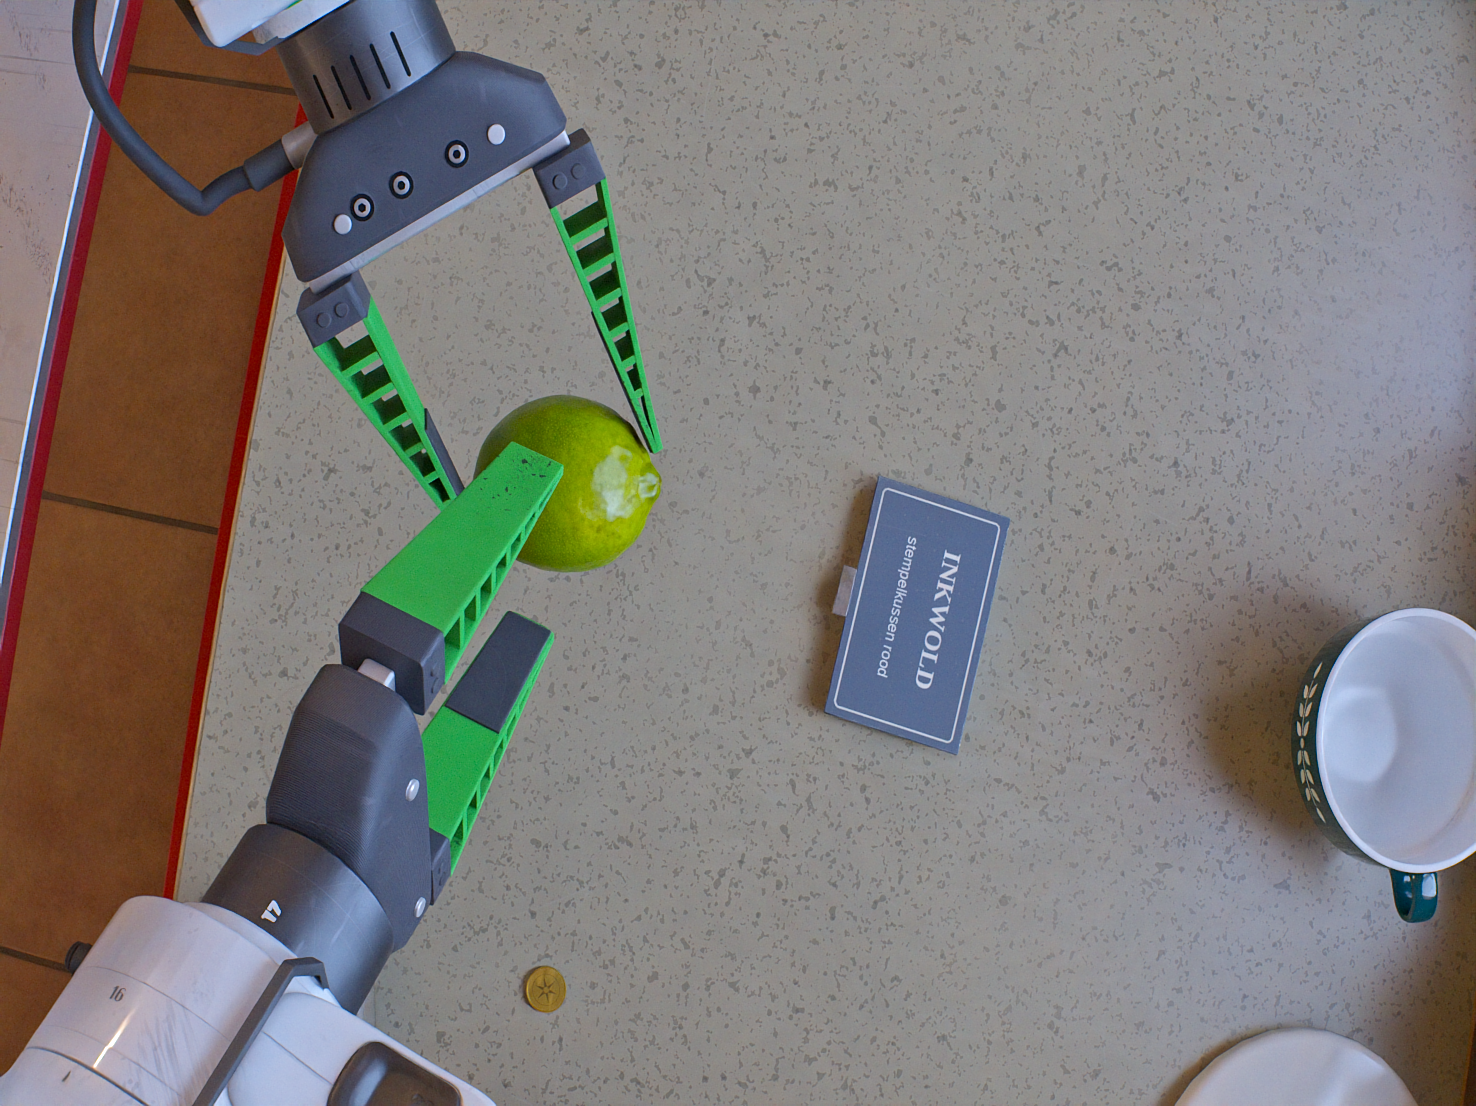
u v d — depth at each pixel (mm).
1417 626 744
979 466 801
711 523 798
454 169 459
